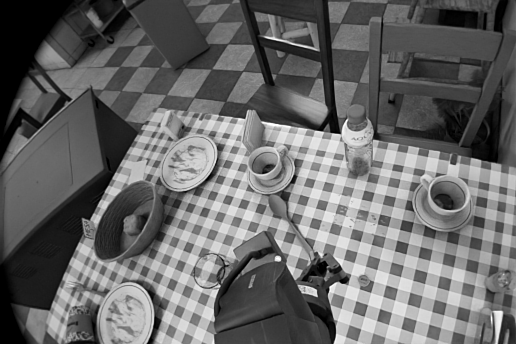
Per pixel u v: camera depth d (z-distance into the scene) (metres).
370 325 0.539
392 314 0.538
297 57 1.947
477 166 0.613
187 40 2.055
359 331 0.539
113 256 0.682
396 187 0.635
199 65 2.159
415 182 0.630
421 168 0.640
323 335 0.234
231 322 0.170
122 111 2.165
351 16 2.014
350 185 0.661
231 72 2.035
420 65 1.698
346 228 0.623
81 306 0.646
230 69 2.051
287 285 0.199
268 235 0.292
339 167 0.685
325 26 0.840
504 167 0.599
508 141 1.159
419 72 1.678
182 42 2.045
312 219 0.648
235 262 0.648
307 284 0.298
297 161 0.718
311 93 1.787
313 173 0.694
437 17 1.841
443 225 0.567
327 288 0.328
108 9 2.594
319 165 0.699
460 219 0.564
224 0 2.501
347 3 2.089
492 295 0.510
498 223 0.558
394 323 0.531
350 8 2.056
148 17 1.765
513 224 0.550
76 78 2.625
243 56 2.080
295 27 2.091
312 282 0.328
